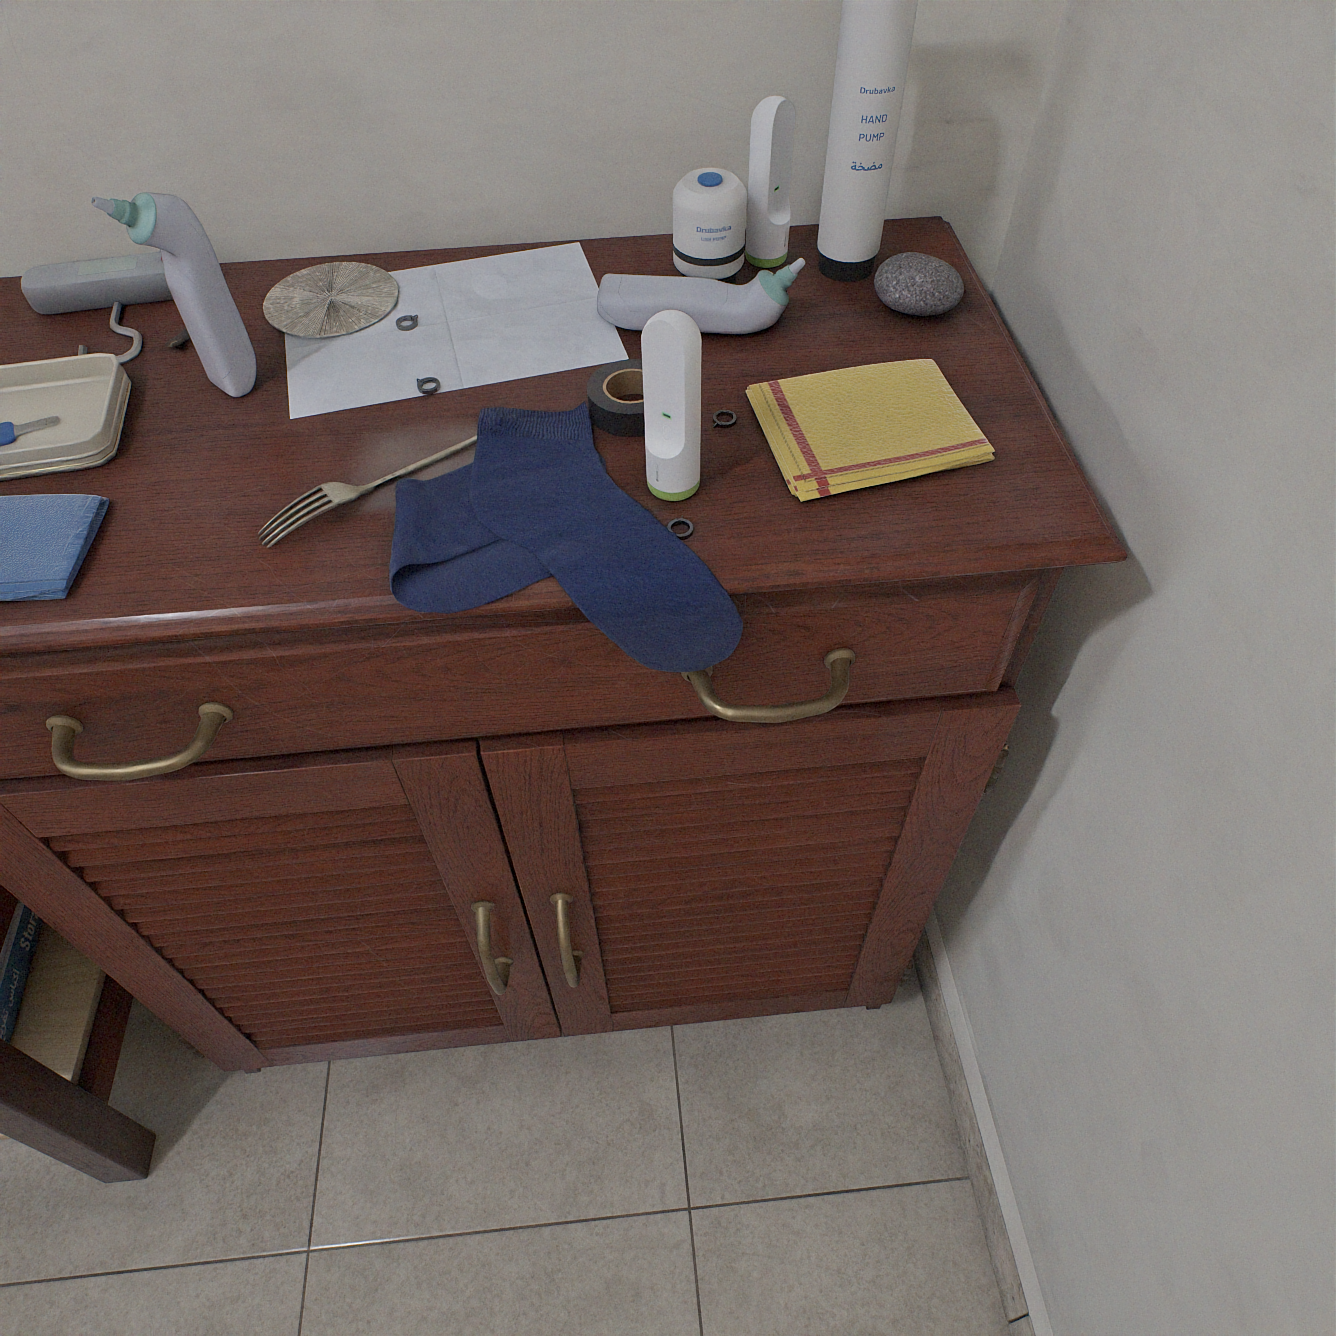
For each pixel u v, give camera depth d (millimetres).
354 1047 1157
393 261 808
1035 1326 998
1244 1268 649
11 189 772
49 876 794
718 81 760
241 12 695
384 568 594
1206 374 608
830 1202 1149
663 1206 1149
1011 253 872
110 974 944
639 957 1049
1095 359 741
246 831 776
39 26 690
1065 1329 958
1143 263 666
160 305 774
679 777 770
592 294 773
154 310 769
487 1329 1078
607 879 906
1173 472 652
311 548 605
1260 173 544
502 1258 1119
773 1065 1244
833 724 734
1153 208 649
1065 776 853
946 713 737
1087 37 713
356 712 668
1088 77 717
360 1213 1150
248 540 610
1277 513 554
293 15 700
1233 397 584
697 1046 1260
